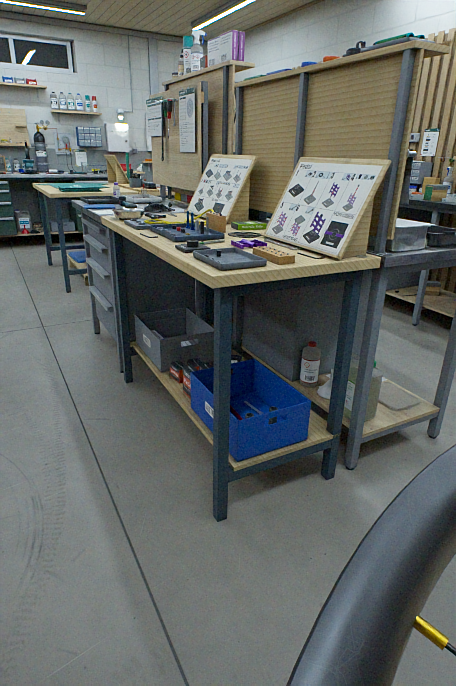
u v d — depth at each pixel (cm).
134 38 609.2
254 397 193.9
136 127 650.7
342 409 168.0
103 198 289.9
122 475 179.3
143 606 128.0
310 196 157.8
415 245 156.2
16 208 615.4
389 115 139.0
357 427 176.4
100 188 425.8
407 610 13.1
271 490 173.3
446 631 123.3
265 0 475.7
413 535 14.9
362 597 12.5
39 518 157.5
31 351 286.6
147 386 247.5
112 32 591.3
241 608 128.1
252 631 122.0
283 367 224.5
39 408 224.0
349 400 186.5
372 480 180.0
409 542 14.6
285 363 222.3
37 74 572.7
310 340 215.9
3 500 165.1
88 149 631.4
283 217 166.8
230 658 115.4
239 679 110.8
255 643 119.0
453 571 141.2
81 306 370.9
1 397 233.0
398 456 194.9
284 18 519.8
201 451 194.9
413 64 128.4
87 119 617.4
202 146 237.0
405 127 134.6
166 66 640.5
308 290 204.0
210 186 222.1
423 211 361.3
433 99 368.2
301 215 158.7
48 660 113.9
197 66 250.5
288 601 130.5
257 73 584.6
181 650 116.9
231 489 173.3
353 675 10.9
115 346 296.9
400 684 110.6
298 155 177.7
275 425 156.1
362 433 180.6
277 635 121.2
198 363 209.7
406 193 147.2
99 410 223.6
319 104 165.4
